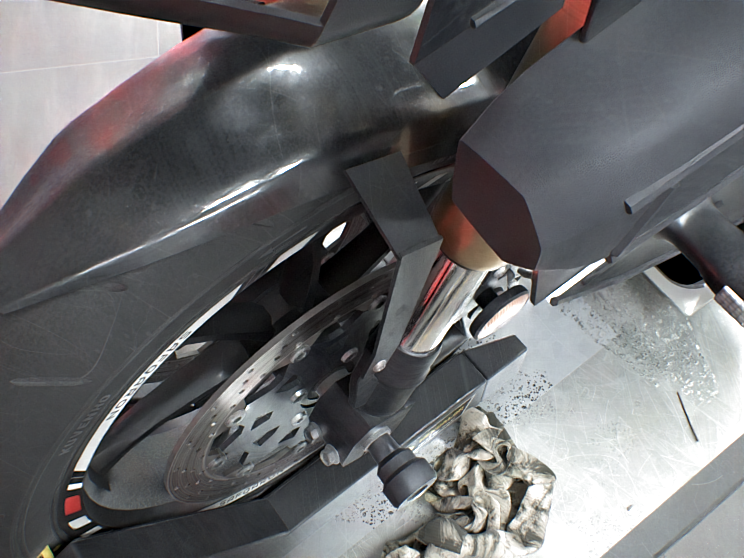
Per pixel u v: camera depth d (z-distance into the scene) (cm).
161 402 66.8
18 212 42.0
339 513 93.6
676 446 95.7
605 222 26.0
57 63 208.1
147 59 207.9
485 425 92.8
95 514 64.0
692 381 98.8
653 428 96.7
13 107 202.8
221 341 69.2
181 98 42.1
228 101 41.9
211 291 45.7
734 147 27.3
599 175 24.9
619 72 25.5
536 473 92.0
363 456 86.8
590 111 25.2
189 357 79.8
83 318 43.3
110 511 67.6
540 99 25.7
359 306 59.0
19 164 196.0
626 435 96.4
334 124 43.0
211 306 48.3
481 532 89.8
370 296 58.9
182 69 43.5
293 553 91.9
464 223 48.0
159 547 65.7
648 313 102.6
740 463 94.9
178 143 41.2
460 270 51.5
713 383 98.7
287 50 43.3
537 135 25.5
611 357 100.4
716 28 25.6
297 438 74.9
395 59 45.6
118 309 43.3
